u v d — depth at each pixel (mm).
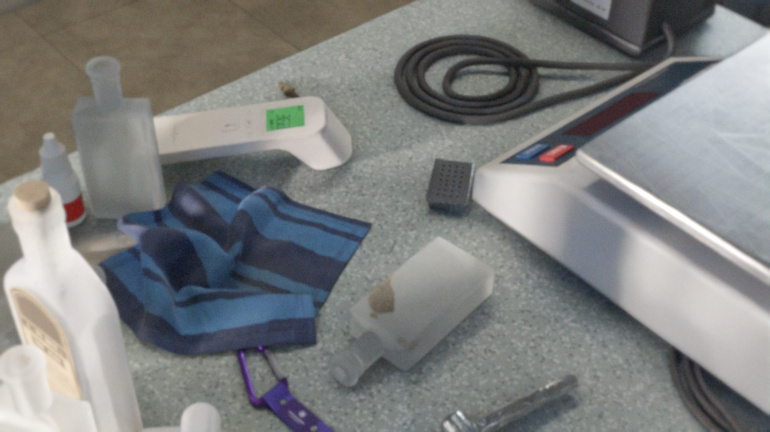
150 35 2606
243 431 638
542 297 727
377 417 648
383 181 816
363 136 858
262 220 767
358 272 741
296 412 645
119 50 2553
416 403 656
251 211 757
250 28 2640
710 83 732
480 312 715
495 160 771
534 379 673
